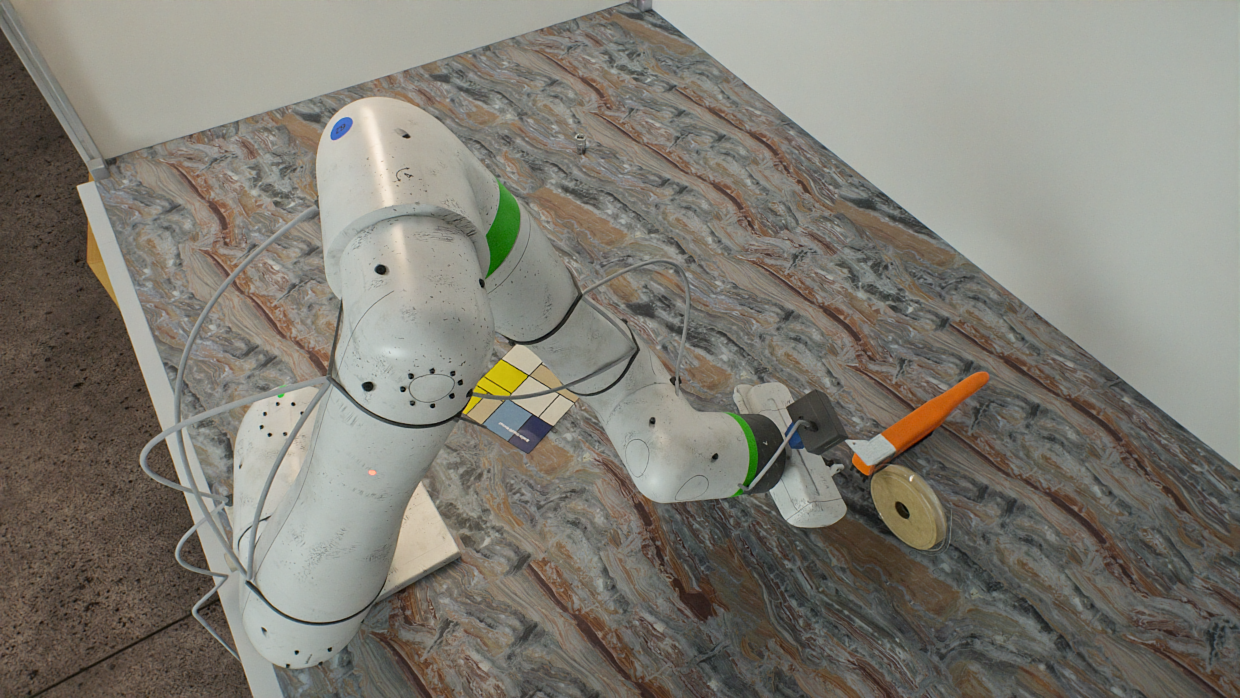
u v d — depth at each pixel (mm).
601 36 1917
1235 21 973
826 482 1038
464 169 673
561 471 1172
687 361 1305
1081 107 1173
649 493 909
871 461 1128
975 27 1265
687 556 1094
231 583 1060
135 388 2346
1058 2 1140
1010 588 1076
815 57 1588
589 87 1784
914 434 1160
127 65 1500
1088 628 1045
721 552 1098
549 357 890
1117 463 1202
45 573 1995
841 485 1168
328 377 578
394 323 534
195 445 1187
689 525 1122
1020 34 1207
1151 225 1158
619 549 1098
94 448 2218
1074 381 1297
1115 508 1155
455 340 540
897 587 1073
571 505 1138
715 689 986
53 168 2947
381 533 699
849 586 1072
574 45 1890
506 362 1295
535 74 1811
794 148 1663
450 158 655
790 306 1386
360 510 657
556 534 1110
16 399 2314
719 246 1475
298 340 1315
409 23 1742
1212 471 1198
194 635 1906
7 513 2093
